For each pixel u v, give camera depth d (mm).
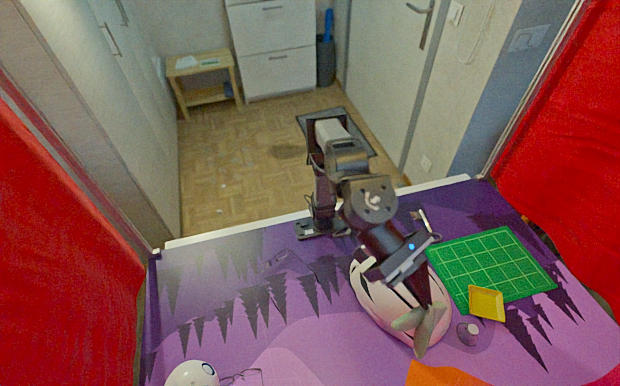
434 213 1083
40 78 1003
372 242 470
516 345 802
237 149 2493
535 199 1001
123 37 1722
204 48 2668
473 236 1014
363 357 797
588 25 758
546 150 918
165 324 870
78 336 626
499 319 835
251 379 775
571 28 767
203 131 2662
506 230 1024
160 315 887
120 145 1304
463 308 866
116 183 1381
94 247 756
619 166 769
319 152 720
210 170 2348
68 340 596
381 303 769
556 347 795
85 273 693
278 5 2350
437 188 1157
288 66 2724
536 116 944
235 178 2284
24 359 493
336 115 681
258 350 818
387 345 814
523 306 865
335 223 1059
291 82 2844
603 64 730
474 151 1639
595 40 743
